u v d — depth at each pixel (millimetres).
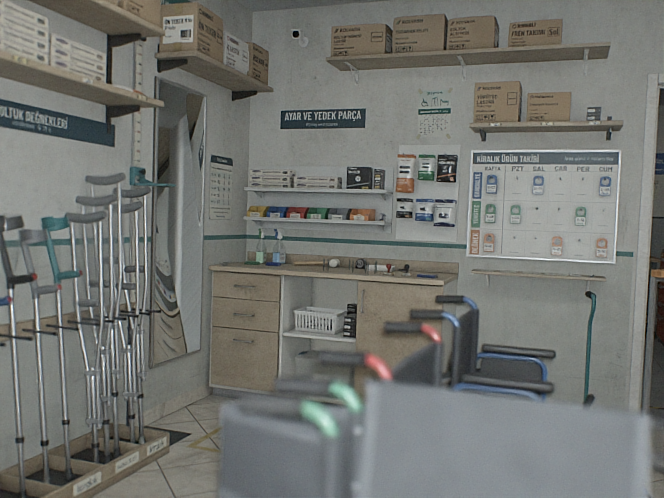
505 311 3992
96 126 3035
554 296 3892
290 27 4405
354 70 4263
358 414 1062
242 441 1048
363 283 3738
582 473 879
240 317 4014
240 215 4472
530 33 3694
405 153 4154
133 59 3276
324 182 4192
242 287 4002
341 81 4296
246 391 4097
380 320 3711
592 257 3796
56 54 2478
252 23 4500
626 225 3745
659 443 3541
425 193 4119
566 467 887
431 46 3828
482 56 3793
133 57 3276
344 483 1088
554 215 3859
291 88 4418
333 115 4322
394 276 3712
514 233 3940
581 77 3798
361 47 3971
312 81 4365
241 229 4496
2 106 2524
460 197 4060
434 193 4100
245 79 3880
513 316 3977
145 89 3394
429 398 963
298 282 4152
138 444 2973
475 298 4050
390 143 4199
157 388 3631
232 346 4040
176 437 3358
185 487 2758
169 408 3756
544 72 3866
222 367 4070
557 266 3880
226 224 4290
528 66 3896
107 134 3111
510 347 2402
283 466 997
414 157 4094
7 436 2642
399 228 4184
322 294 4372
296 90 4406
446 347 3789
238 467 1054
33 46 2339
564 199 3837
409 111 4149
